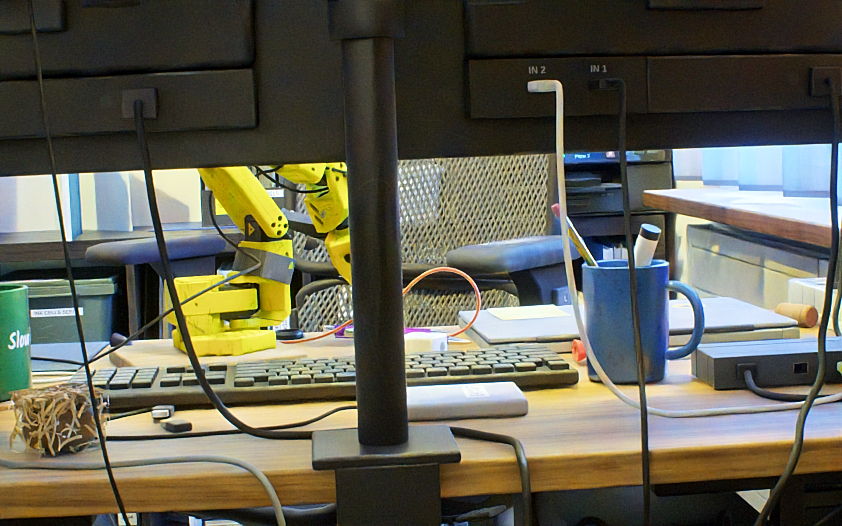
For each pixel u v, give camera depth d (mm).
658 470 1001
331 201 1496
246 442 1074
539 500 1437
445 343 1430
